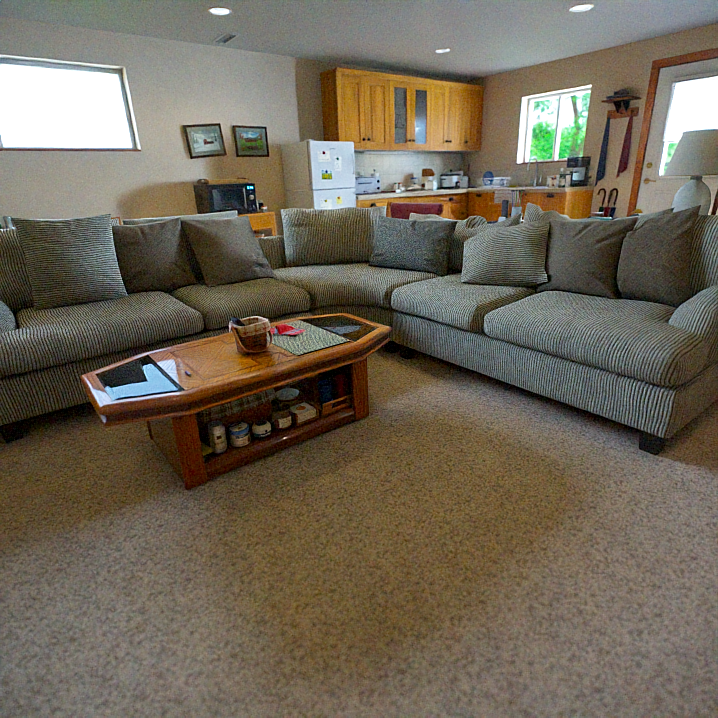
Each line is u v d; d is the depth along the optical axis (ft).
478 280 8.938
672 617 3.917
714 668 3.507
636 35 15.178
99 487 5.906
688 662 3.556
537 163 19.400
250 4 11.332
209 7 11.425
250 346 6.383
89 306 8.503
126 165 14.001
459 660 3.634
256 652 3.754
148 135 14.147
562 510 5.203
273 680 3.538
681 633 3.780
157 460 6.443
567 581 4.299
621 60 16.374
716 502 5.238
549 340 6.651
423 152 20.974
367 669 3.592
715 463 5.926
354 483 5.799
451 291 8.576
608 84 16.882
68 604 4.254
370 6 11.757
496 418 7.218
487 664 3.596
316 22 12.793
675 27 14.471
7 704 3.441
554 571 4.412
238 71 15.244
